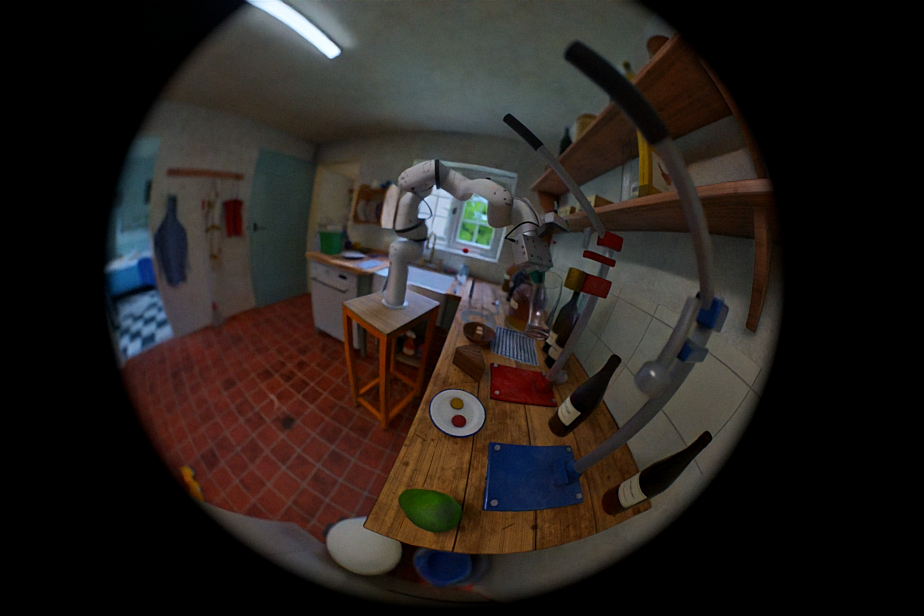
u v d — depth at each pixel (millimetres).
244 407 463
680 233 166
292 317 1555
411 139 1412
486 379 420
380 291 904
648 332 228
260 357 891
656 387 67
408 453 198
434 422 264
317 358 1188
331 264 1171
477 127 1165
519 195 1338
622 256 385
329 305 1320
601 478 101
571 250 751
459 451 215
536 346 616
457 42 357
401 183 564
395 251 686
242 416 402
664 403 67
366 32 256
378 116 1124
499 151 1279
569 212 592
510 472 164
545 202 998
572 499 82
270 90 431
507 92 666
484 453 213
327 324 1389
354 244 1629
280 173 1262
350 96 795
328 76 526
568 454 178
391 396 1082
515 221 464
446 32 298
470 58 457
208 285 735
